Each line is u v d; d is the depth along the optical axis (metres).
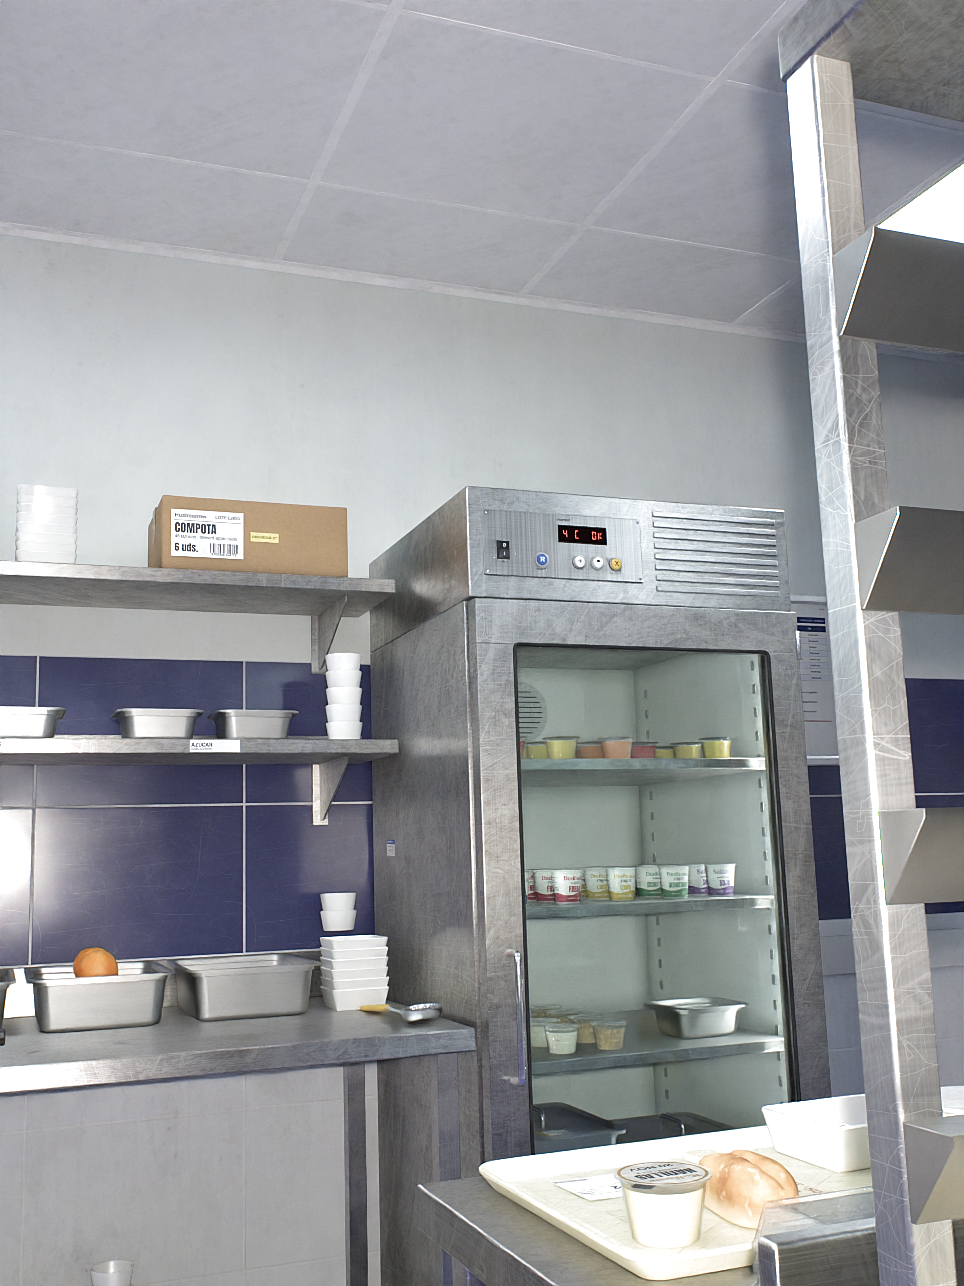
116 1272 2.361
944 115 0.698
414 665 2.694
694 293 3.363
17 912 2.668
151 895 2.770
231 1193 2.727
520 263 3.161
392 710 2.833
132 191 2.767
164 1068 2.044
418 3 2.186
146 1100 2.697
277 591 2.717
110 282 2.965
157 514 2.703
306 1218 2.773
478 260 3.138
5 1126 2.593
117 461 2.901
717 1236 0.981
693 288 3.332
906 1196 0.551
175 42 2.270
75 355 2.907
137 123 2.514
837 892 3.396
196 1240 2.686
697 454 3.469
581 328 3.404
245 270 3.089
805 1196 1.068
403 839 2.729
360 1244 2.722
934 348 0.633
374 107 2.485
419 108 2.493
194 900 2.800
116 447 2.905
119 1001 2.376
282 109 2.482
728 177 2.785
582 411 3.362
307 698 2.967
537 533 2.462
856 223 0.632
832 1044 3.313
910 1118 0.557
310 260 3.111
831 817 3.429
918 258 0.606
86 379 2.907
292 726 2.943
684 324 3.524
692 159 2.708
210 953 2.794
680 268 3.215
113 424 2.912
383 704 2.900
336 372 3.130
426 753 2.602
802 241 0.643
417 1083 2.590
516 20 2.239
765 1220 0.985
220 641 2.917
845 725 0.599
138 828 2.783
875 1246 0.669
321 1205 2.789
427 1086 2.532
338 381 3.128
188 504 2.654
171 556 2.622
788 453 3.579
